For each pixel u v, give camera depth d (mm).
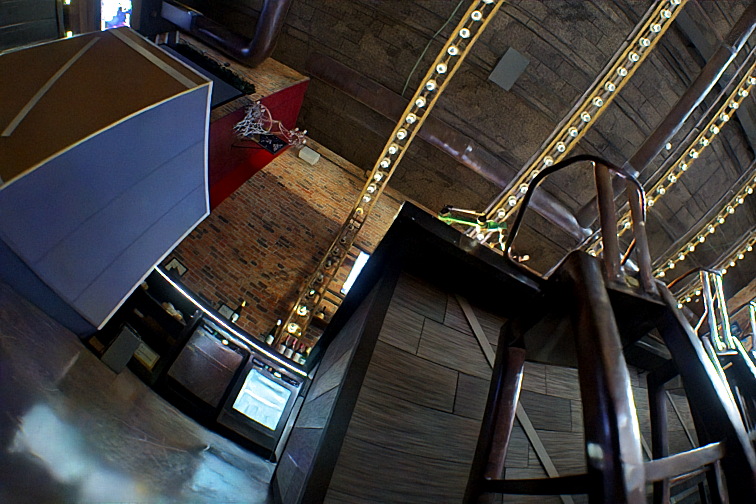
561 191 5700
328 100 5463
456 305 1025
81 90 624
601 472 166
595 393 256
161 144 1125
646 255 538
